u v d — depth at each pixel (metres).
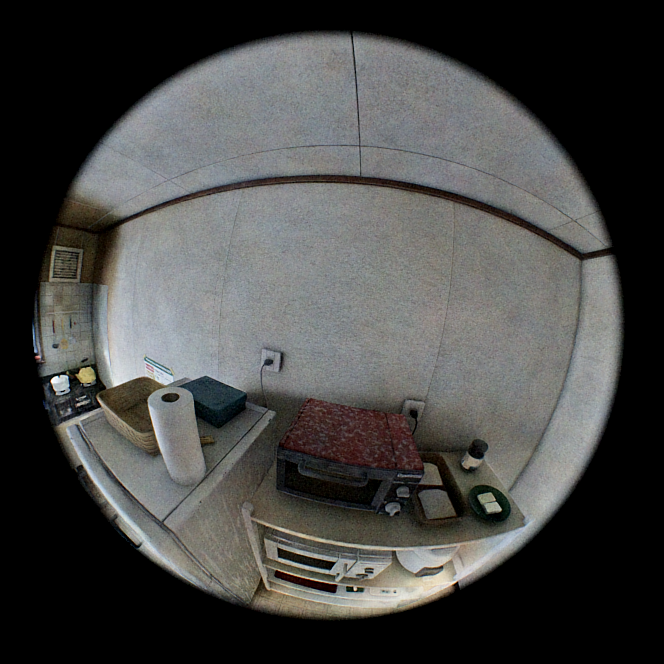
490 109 0.163
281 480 0.385
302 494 0.381
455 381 0.620
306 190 0.647
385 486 0.340
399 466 0.346
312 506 0.384
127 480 0.200
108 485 0.157
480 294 0.576
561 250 0.459
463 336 0.602
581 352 0.429
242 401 0.634
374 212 0.615
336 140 0.419
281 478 0.384
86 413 0.772
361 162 0.510
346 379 0.690
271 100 0.266
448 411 0.634
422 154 0.403
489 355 0.587
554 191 0.261
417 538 0.274
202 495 0.266
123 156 0.305
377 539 0.285
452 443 0.639
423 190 0.560
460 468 0.522
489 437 0.605
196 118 0.276
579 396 0.391
